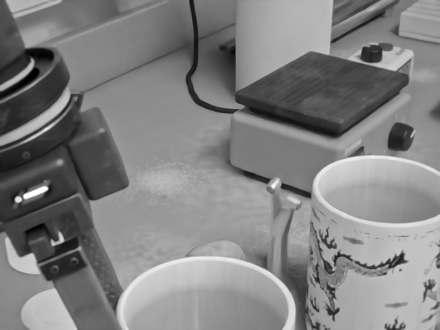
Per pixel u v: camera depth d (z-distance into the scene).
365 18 1.242
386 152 0.860
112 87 1.065
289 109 0.793
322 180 0.621
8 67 0.387
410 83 1.073
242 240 0.759
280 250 0.675
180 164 0.885
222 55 1.161
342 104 0.795
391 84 0.839
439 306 0.614
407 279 0.576
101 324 0.414
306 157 0.796
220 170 0.873
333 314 0.606
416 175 0.633
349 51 1.173
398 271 0.572
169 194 0.831
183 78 1.090
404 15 1.205
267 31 0.951
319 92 0.822
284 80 0.847
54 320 0.657
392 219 0.660
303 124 0.803
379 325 0.593
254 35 0.962
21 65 0.393
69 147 0.409
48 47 0.417
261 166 0.834
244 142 0.835
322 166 0.789
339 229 0.573
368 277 0.577
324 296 0.608
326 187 0.631
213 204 0.814
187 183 0.850
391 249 0.563
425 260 0.574
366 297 0.585
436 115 0.989
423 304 0.593
